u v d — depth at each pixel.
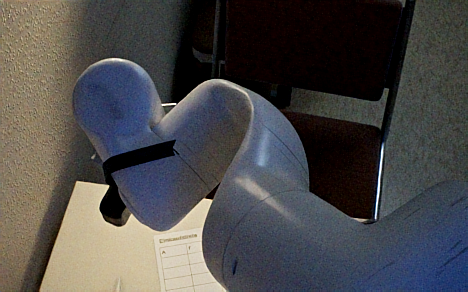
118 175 0.494
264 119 0.436
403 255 0.285
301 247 0.313
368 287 0.276
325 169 1.396
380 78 1.337
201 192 0.505
